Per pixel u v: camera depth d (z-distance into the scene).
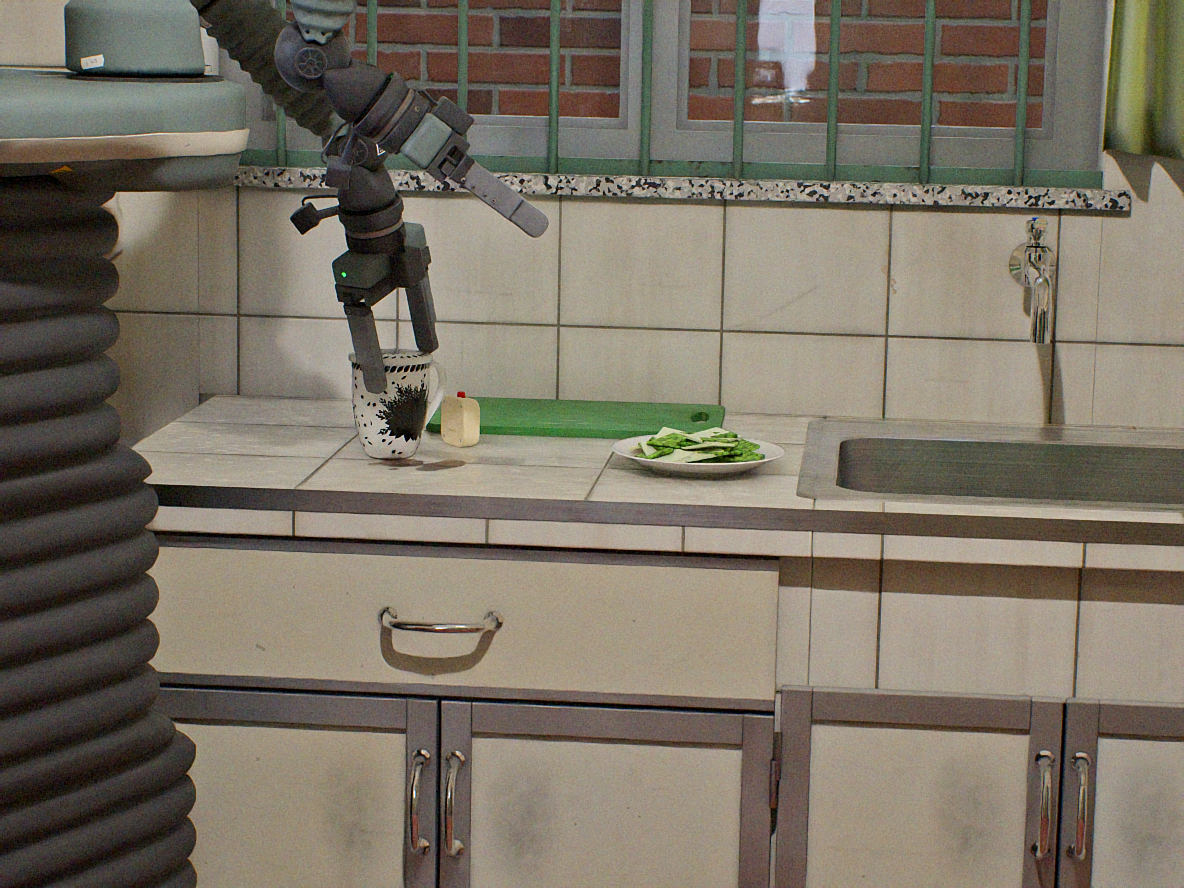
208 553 2.799
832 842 2.788
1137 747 2.738
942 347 3.268
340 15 2.539
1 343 2.240
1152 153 3.181
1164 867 2.756
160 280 3.356
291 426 3.146
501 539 2.750
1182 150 3.110
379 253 2.840
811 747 2.774
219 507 2.774
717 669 2.763
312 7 2.526
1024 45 3.212
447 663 2.792
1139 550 2.683
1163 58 3.162
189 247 3.345
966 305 3.256
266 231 3.331
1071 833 2.753
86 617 2.395
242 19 2.722
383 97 2.565
